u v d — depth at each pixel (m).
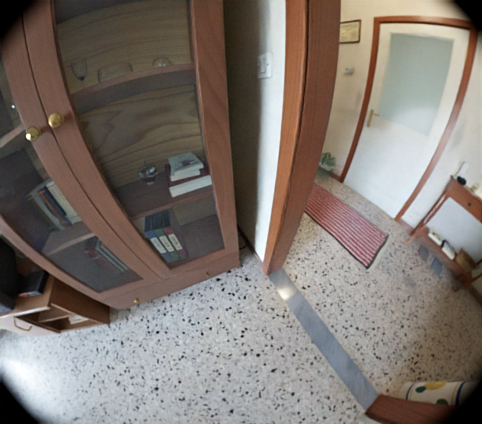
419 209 0.936
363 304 0.694
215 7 0.154
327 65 0.238
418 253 0.867
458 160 0.465
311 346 0.572
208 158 0.408
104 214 0.332
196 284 0.900
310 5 0.125
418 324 0.449
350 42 0.823
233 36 0.366
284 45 0.239
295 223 0.635
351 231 1.178
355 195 1.618
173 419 0.261
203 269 0.752
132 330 0.612
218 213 0.560
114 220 0.360
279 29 0.218
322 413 0.269
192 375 0.472
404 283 0.712
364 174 1.495
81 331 0.497
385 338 0.483
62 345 0.358
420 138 0.750
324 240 1.137
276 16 0.197
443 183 0.650
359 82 1.041
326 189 1.722
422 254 0.846
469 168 0.382
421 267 0.758
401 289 0.686
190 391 0.401
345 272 0.896
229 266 0.865
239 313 0.757
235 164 0.825
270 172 0.535
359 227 1.206
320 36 0.182
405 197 1.074
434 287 0.582
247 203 0.857
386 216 1.299
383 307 0.637
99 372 0.345
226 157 0.429
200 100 0.300
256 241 0.931
